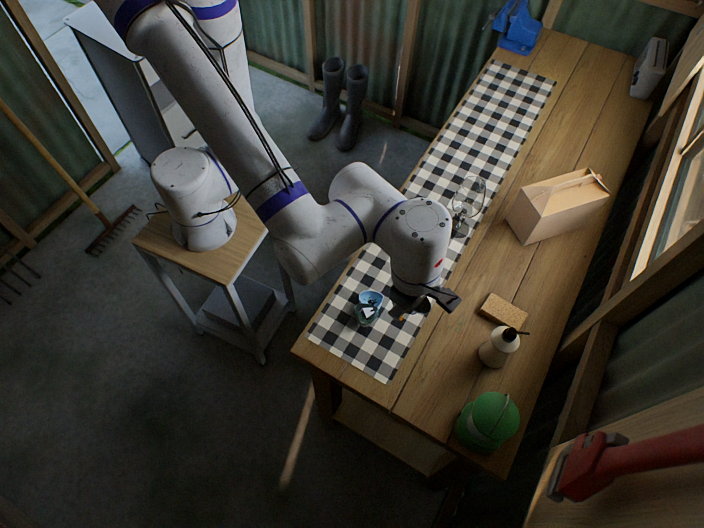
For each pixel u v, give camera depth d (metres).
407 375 1.203
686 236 0.811
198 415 1.999
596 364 1.000
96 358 2.120
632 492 0.547
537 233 1.354
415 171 1.539
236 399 2.033
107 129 2.825
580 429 0.934
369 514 1.820
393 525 1.802
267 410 2.011
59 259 2.373
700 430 0.414
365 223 0.829
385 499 1.846
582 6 1.875
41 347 2.144
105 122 2.853
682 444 0.427
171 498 1.843
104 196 2.571
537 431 1.256
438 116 2.669
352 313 1.286
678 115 1.371
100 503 1.834
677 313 0.842
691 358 0.702
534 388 1.189
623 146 1.600
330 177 2.650
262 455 1.922
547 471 0.847
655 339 0.844
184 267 1.455
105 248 2.407
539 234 1.366
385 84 2.694
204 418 1.993
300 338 1.250
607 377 0.991
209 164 1.293
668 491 0.485
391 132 2.826
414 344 1.244
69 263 2.362
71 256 2.382
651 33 1.820
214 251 1.473
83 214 2.511
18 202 2.275
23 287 2.294
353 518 1.813
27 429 1.968
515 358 1.227
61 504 1.832
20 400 2.027
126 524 1.799
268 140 0.808
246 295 2.004
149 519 1.808
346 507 1.831
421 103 2.681
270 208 0.793
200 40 0.757
